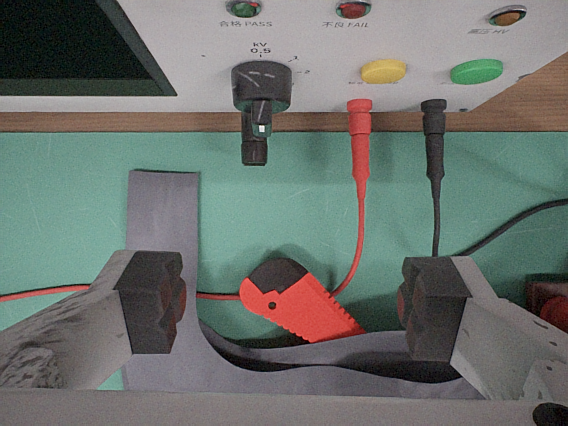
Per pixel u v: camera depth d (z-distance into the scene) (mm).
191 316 242
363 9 138
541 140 279
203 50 172
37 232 263
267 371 256
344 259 270
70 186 265
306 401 53
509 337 77
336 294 264
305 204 271
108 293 84
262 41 165
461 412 51
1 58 174
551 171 278
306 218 270
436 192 240
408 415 51
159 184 262
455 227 274
